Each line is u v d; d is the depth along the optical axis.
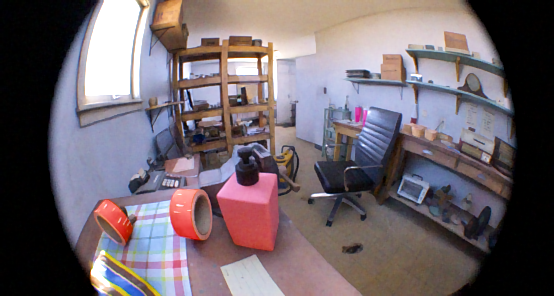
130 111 0.548
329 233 1.111
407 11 0.752
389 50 1.263
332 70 2.256
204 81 1.860
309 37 2.598
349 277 0.671
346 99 2.158
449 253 0.399
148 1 0.340
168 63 1.349
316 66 2.573
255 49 2.053
